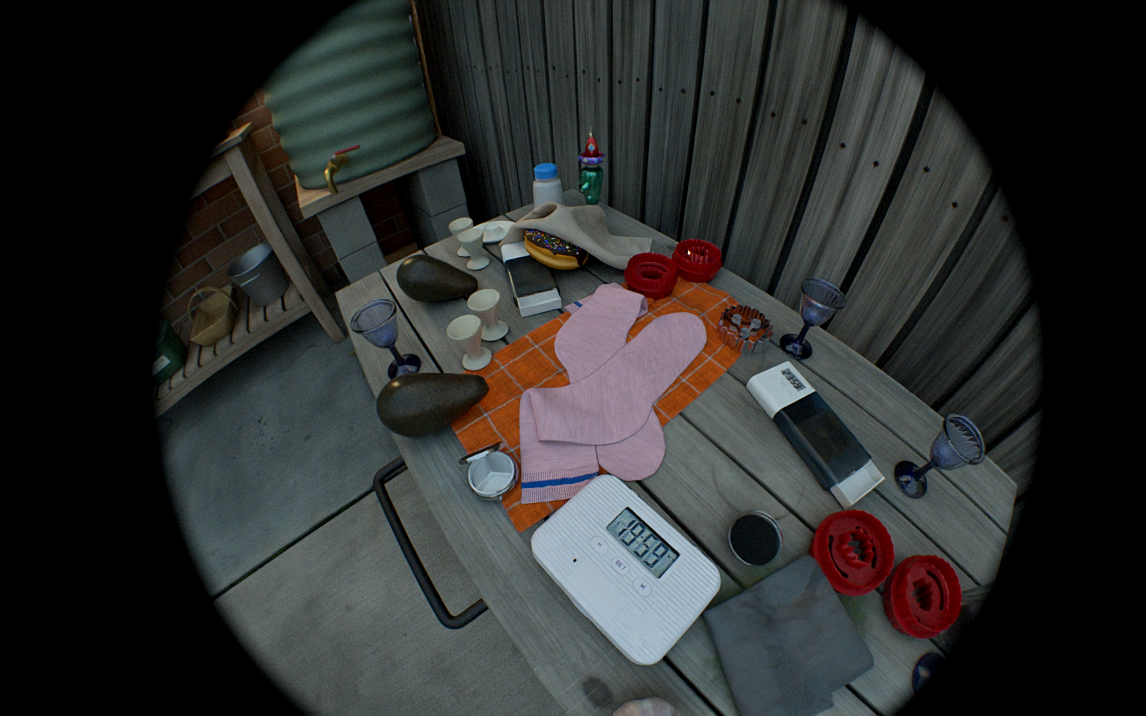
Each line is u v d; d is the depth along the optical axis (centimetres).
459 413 34.8
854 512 27.2
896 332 45.4
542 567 28.3
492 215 139.2
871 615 24.0
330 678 57.9
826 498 31.2
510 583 27.4
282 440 97.5
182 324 105.3
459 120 117.3
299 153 79.4
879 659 21.5
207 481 86.0
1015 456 35.0
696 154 56.9
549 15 59.7
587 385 39.4
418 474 33.5
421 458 34.6
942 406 43.7
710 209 61.4
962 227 31.1
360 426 101.4
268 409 105.2
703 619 25.4
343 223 93.8
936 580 23.9
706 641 24.3
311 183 87.3
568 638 24.8
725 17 38.0
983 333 34.2
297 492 86.8
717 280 52.2
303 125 72.5
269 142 97.0
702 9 39.5
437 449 35.3
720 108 48.4
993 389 35.6
